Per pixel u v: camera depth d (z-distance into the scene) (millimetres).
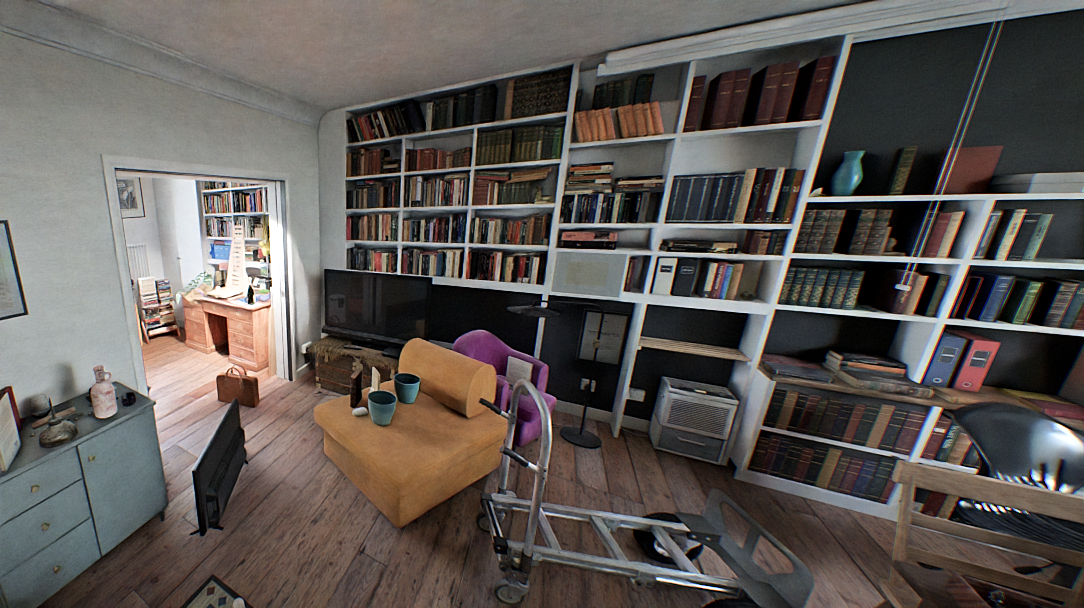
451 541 1889
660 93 2304
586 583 1649
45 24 1608
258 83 2645
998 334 1769
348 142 3482
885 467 1846
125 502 1813
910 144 1808
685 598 1565
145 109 2090
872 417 1838
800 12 1785
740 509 1486
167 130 2223
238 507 2154
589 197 2475
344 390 3381
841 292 1921
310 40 1997
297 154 3349
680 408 2384
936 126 1752
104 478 1705
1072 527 1338
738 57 2083
